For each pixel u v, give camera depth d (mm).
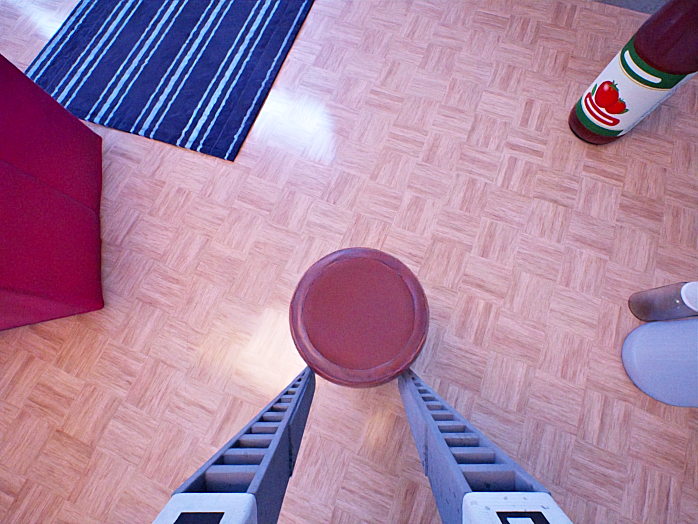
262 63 481
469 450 91
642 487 309
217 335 367
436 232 395
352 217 405
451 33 491
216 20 511
